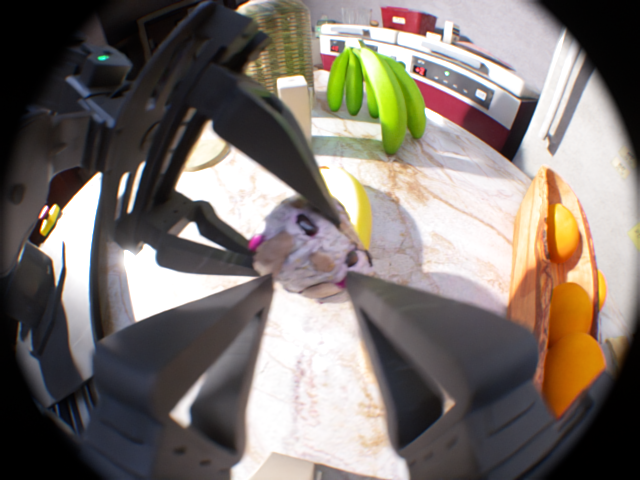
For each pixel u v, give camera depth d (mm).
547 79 182
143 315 181
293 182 89
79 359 100
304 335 176
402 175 281
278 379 156
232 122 64
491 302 179
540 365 81
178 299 193
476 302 181
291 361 164
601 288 92
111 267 214
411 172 285
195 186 286
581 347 58
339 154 309
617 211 135
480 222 235
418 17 520
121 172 76
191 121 90
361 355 161
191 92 62
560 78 133
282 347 170
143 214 93
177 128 74
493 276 195
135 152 78
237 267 120
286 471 88
